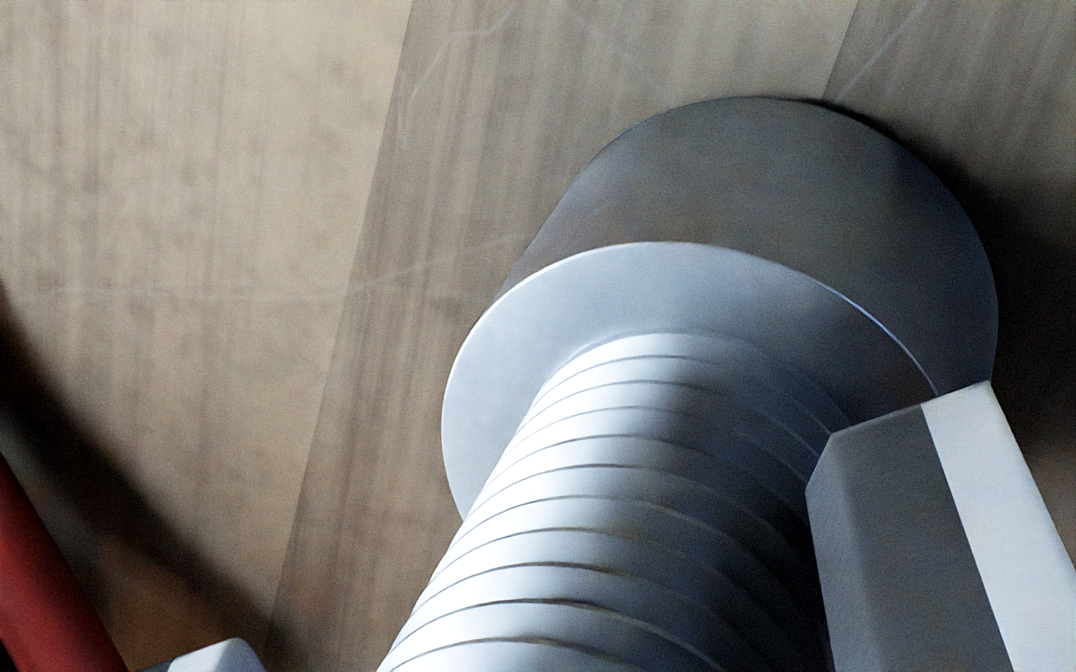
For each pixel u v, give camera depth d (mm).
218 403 127
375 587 132
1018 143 97
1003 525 59
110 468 135
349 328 120
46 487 138
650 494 75
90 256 124
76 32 114
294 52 110
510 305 89
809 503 70
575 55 103
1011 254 101
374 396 122
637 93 103
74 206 122
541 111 106
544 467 79
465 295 115
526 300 88
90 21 114
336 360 122
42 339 130
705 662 66
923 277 89
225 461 130
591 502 73
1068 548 110
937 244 93
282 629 138
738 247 83
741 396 83
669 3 100
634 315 86
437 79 107
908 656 54
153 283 124
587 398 83
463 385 92
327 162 113
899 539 61
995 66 95
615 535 71
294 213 116
